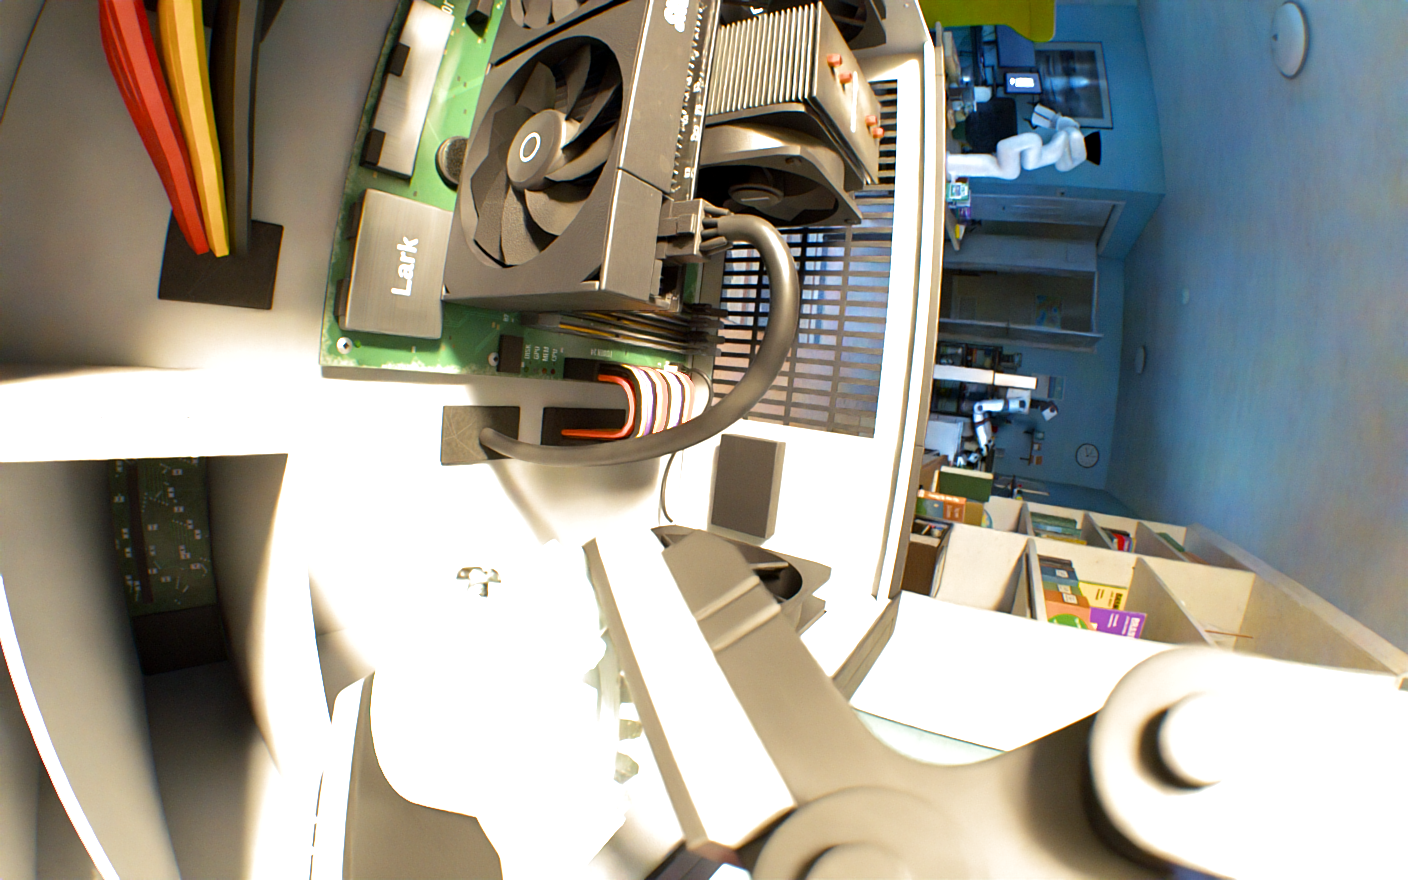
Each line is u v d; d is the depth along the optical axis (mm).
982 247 5711
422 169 184
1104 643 741
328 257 165
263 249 140
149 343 111
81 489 61
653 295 158
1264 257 1648
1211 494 2199
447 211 190
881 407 314
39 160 64
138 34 52
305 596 53
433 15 161
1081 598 978
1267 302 1645
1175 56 2471
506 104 180
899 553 308
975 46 3524
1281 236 1458
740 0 241
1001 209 4755
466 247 178
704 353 352
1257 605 1003
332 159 156
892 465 310
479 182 184
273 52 123
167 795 70
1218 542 1417
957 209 2153
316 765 60
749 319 2157
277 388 155
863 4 235
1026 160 1744
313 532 172
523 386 261
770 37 195
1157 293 3662
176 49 62
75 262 84
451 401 225
